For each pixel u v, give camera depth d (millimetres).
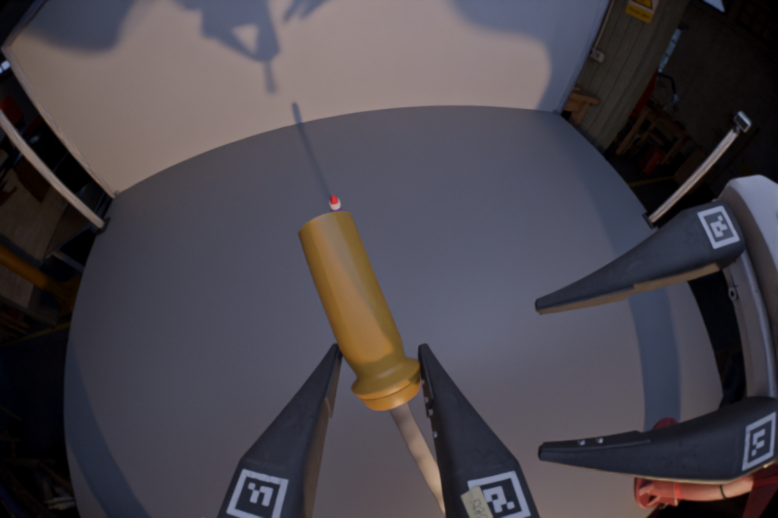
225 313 351
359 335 96
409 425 98
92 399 217
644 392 253
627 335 318
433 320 353
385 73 562
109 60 215
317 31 414
